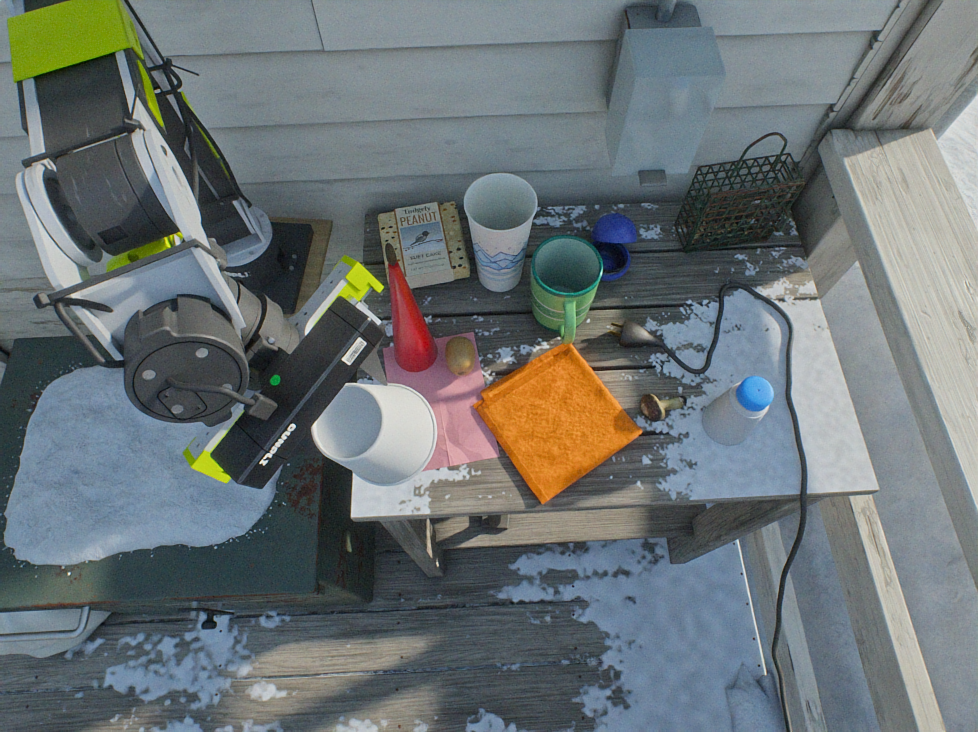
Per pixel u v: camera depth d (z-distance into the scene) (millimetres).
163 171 317
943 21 676
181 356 319
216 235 729
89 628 1303
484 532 1281
